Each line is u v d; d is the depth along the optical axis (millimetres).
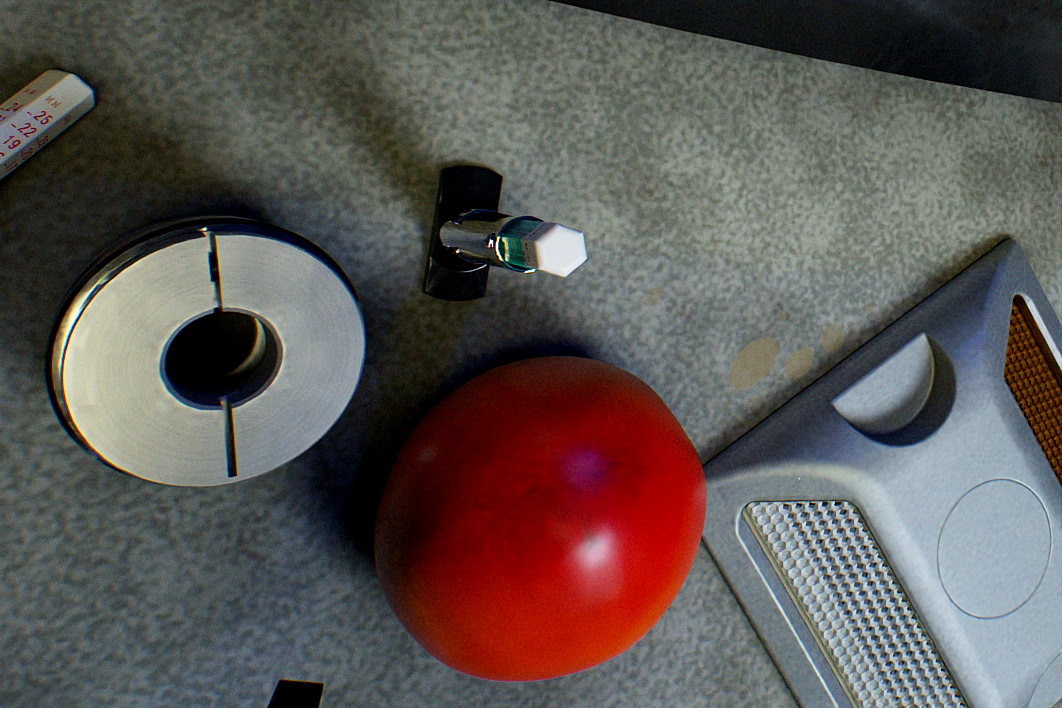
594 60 300
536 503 244
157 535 262
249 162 269
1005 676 323
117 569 259
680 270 309
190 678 264
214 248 225
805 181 324
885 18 274
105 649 258
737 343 315
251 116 269
